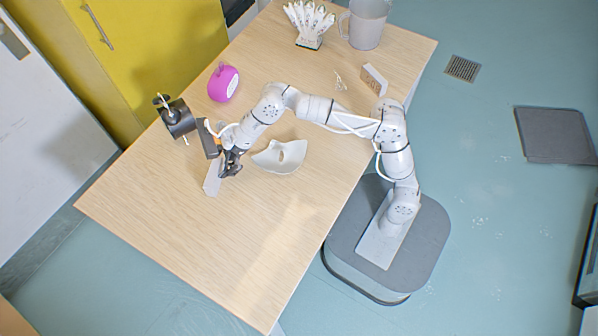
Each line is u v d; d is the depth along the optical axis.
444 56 2.438
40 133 1.458
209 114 1.279
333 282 1.722
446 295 1.684
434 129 2.146
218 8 1.544
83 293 1.717
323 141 1.214
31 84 1.338
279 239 1.050
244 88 1.336
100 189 1.140
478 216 1.872
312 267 1.758
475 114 2.195
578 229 1.829
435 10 2.669
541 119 2.122
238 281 0.993
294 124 1.251
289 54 1.418
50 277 1.757
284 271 1.004
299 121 1.257
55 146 1.546
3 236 1.526
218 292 0.980
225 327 1.633
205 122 0.932
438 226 1.535
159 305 1.685
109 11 1.109
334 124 0.932
